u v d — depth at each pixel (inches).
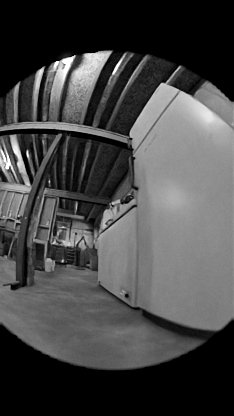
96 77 33.95
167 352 5.56
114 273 42.17
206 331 5.51
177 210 17.38
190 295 10.83
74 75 33.59
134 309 26.38
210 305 7.25
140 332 13.59
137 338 11.53
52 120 66.38
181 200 16.78
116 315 22.59
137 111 63.92
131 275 30.59
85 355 6.13
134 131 39.02
